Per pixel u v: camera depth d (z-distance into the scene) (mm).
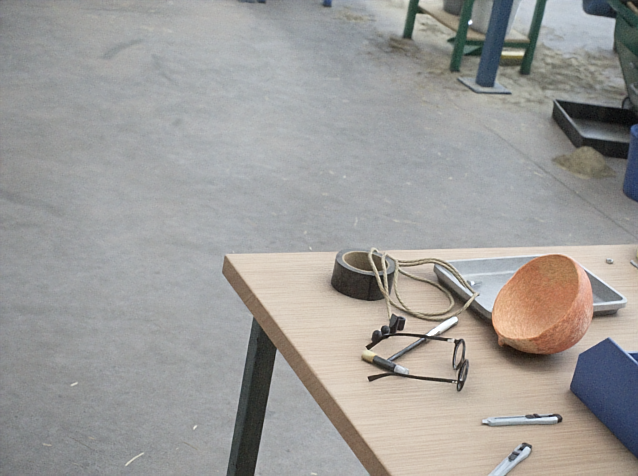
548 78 6995
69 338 3705
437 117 6090
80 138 5099
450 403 2003
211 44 6540
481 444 1911
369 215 4888
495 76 6622
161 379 3589
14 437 3228
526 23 8076
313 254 2409
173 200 4707
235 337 3872
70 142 5044
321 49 6791
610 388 2008
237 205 4764
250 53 6513
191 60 6246
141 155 5046
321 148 5453
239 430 2432
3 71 5653
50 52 5997
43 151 4917
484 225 4989
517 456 1882
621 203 5462
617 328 2342
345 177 5199
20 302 3845
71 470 3145
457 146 5766
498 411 2006
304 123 5701
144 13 6843
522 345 2139
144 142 5175
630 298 2470
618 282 2528
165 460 3248
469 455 1879
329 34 7081
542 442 1945
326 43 6910
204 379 3627
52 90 5540
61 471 3135
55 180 4691
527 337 2230
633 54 6118
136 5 6957
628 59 6251
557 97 6723
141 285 4071
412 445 1877
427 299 2318
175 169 4975
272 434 3435
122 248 4284
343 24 7320
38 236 4260
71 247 4228
